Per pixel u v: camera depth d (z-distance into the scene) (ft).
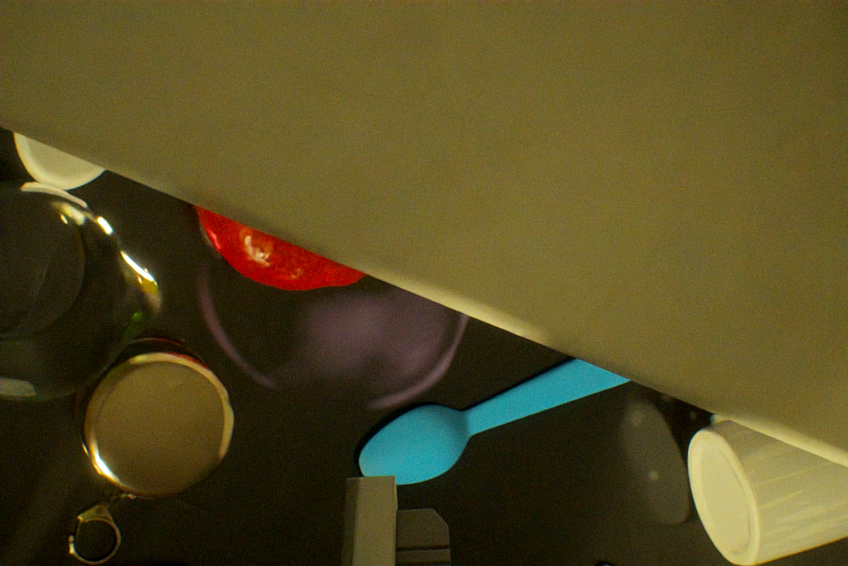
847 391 0.635
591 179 0.587
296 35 0.544
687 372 0.610
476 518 2.468
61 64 0.521
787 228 0.616
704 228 0.604
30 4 0.515
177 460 2.183
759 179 0.609
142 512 2.298
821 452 0.638
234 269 2.293
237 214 0.548
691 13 0.591
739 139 0.604
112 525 2.273
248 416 2.329
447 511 2.451
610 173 0.589
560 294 0.589
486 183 0.574
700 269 0.606
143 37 0.528
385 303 2.373
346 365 2.367
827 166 0.618
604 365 0.602
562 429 2.494
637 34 0.585
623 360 0.601
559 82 0.578
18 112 0.518
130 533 2.296
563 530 2.519
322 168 0.554
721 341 0.613
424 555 0.666
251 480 2.344
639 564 2.571
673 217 0.600
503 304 0.582
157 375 2.160
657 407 2.543
